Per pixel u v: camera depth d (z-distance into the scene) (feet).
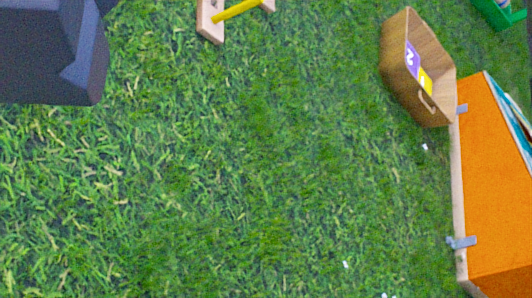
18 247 4.781
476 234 9.130
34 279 4.804
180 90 6.309
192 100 6.386
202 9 6.712
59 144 5.236
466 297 9.090
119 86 5.805
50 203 5.049
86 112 5.493
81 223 5.192
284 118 7.305
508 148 9.408
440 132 9.797
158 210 5.756
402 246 8.301
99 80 0.240
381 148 8.544
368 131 8.432
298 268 6.834
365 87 8.563
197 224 6.003
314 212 7.252
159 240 5.681
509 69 12.371
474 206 9.307
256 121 6.924
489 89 9.931
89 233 5.220
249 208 6.555
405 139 9.030
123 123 5.732
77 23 0.210
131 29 6.073
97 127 5.531
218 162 6.417
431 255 8.731
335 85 8.175
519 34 13.233
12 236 4.771
